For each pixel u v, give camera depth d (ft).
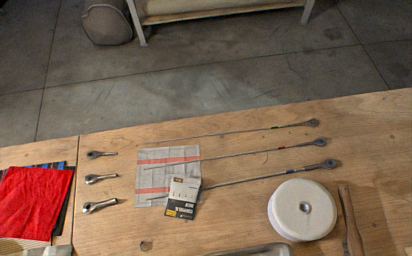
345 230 1.486
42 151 1.785
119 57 6.403
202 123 1.843
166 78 6.031
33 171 1.701
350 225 1.388
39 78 6.182
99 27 5.892
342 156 1.697
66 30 6.957
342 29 6.633
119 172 1.693
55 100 5.852
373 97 1.907
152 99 5.763
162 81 5.993
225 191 1.614
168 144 1.775
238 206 1.569
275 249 1.443
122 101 5.768
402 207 1.534
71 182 1.665
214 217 1.544
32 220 1.539
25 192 1.636
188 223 1.533
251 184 1.629
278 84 5.850
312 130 1.792
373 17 6.836
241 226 1.516
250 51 6.351
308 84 5.828
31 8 7.539
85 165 1.725
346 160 1.683
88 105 5.752
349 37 6.491
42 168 1.708
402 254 1.418
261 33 6.638
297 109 1.875
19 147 1.806
